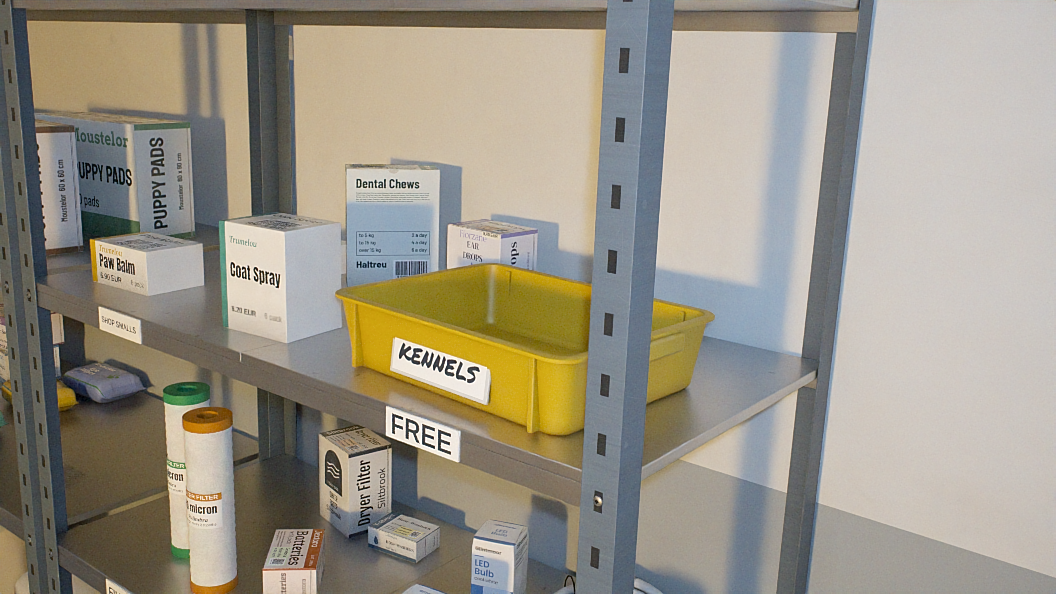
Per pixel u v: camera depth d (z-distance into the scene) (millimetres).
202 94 1819
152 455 1781
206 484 1297
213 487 1299
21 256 1370
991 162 996
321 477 1556
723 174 1184
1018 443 1024
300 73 1638
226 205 1829
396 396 962
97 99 2052
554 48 1308
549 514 1451
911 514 1108
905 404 1092
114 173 1641
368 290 1068
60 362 2277
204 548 1318
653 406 960
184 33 1823
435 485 1596
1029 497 1026
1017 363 1012
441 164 1471
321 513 1572
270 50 1635
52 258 1514
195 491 1301
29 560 1522
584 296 1112
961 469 1065
